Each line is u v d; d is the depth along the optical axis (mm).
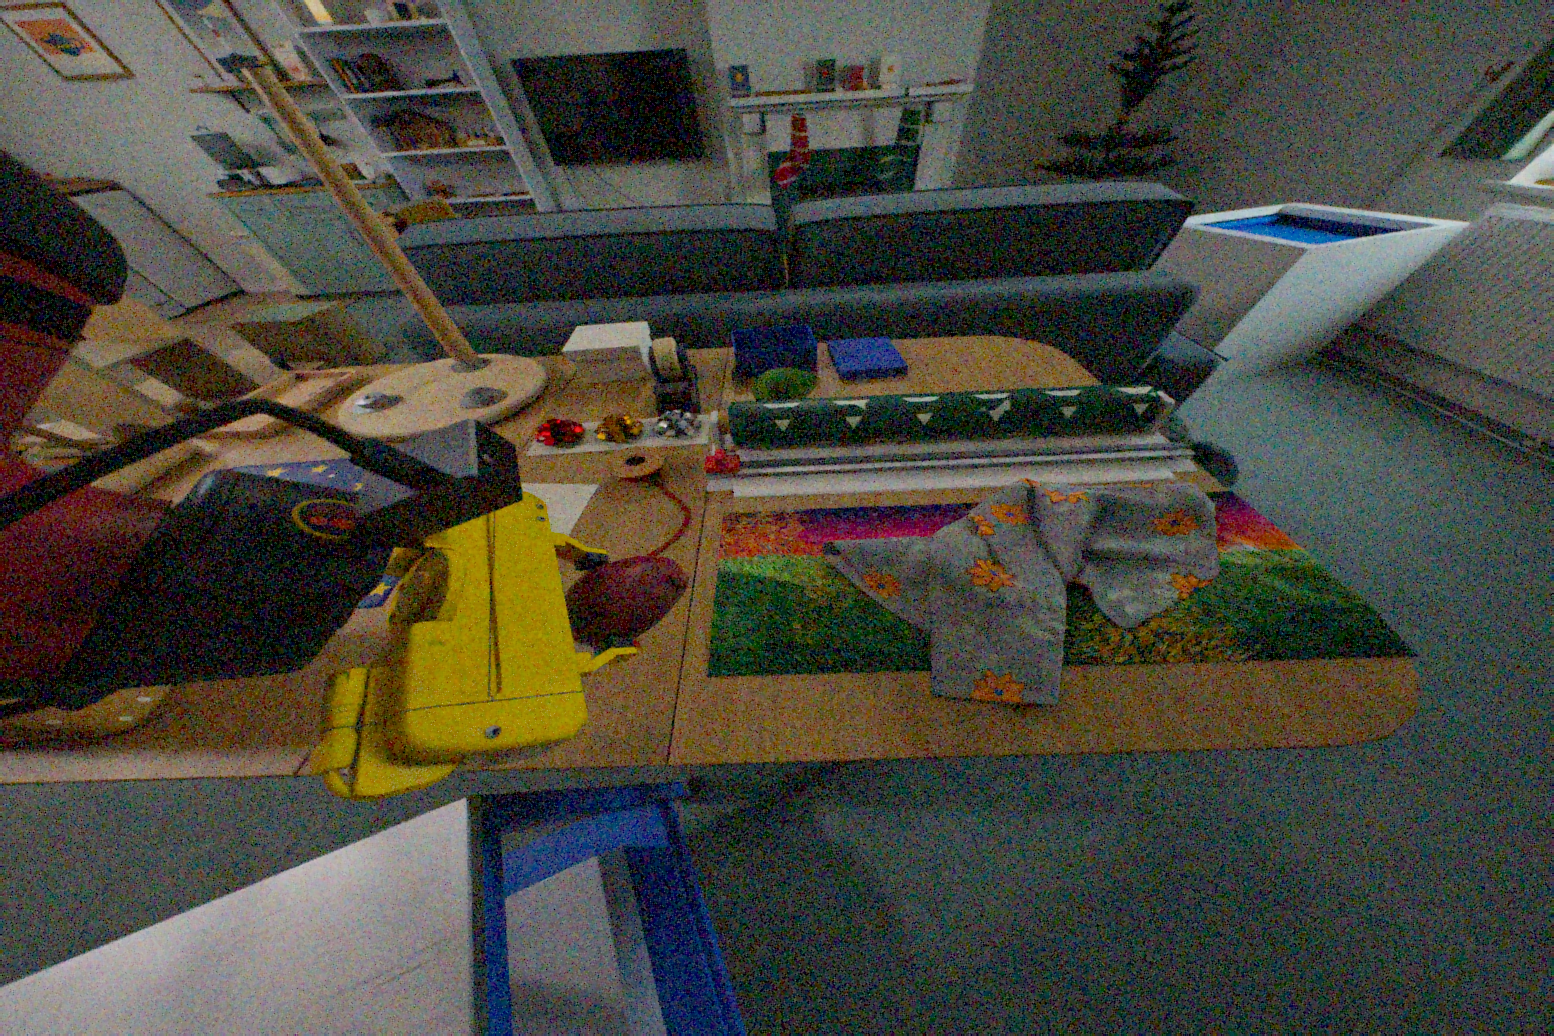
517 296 930
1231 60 2426
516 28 2405
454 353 727
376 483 147
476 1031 230
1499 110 1496
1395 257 1504
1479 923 671
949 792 827
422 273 873
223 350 2686
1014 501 449
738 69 2335
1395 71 1800
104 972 251
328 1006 237
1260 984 636
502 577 237
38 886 784
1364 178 1919
